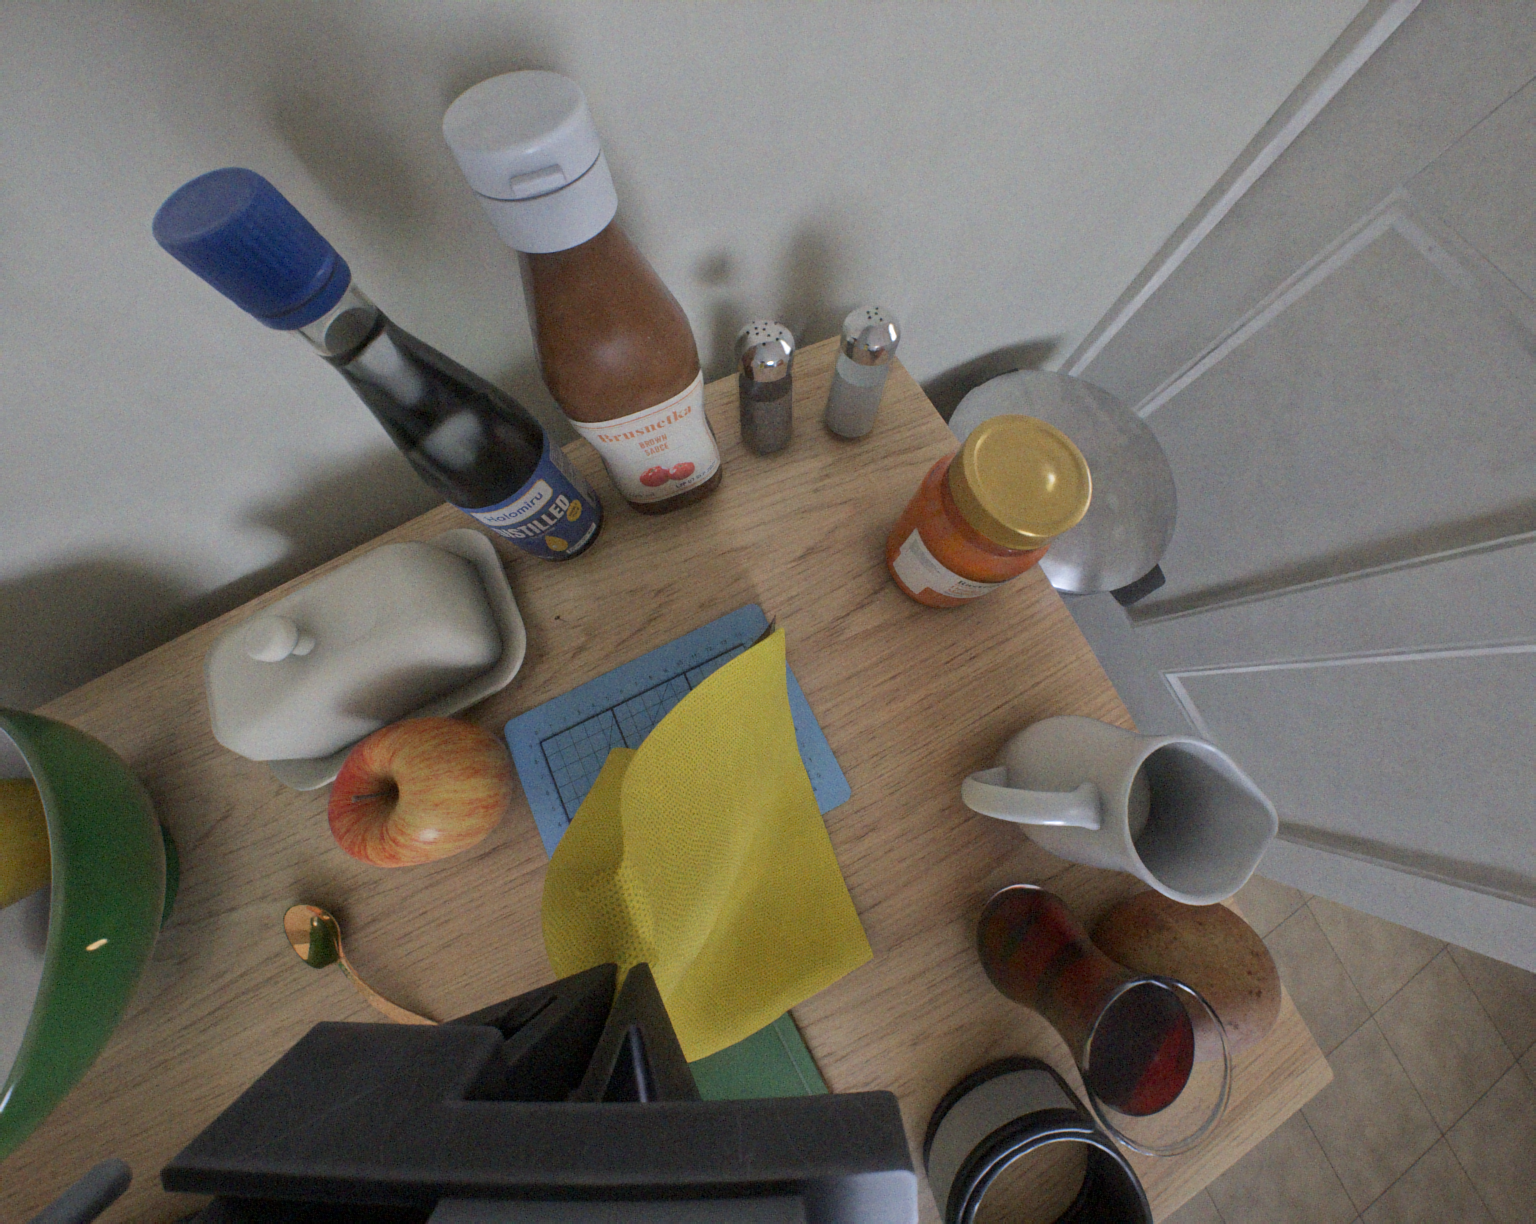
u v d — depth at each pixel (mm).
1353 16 245
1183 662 691
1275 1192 722
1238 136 310
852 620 252
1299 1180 725
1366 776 498
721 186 201
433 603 201
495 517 188
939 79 193
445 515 269
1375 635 432
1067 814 141
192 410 173
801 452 278
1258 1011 147
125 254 124
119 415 160
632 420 175
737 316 283
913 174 237
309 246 91
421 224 160
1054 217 316
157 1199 176
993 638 249
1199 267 441
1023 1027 200
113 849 157
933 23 170
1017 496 156
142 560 220
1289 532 482
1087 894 215
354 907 212
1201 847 145
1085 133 254
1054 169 272
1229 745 676
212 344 157
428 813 166
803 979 196
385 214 151
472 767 186
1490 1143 731
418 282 177
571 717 236
